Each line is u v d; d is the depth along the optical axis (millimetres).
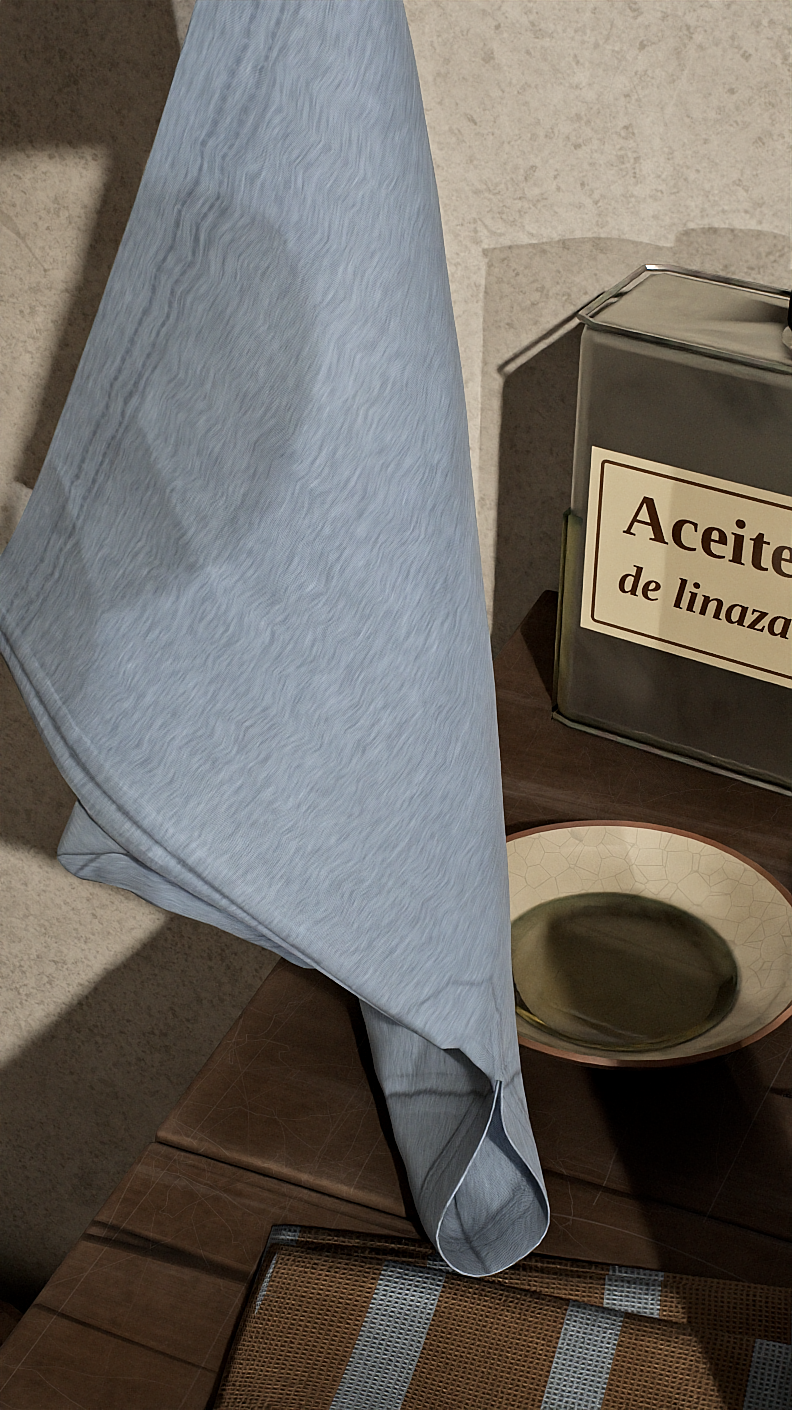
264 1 470
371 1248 607
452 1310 587
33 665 564
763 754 801
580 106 829
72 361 977
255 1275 606
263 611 523
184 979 1148
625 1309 590
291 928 553
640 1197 632
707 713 805
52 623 559
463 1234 616
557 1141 651
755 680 787
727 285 842
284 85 477
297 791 539
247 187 488
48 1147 1258
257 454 510
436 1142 609
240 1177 637
